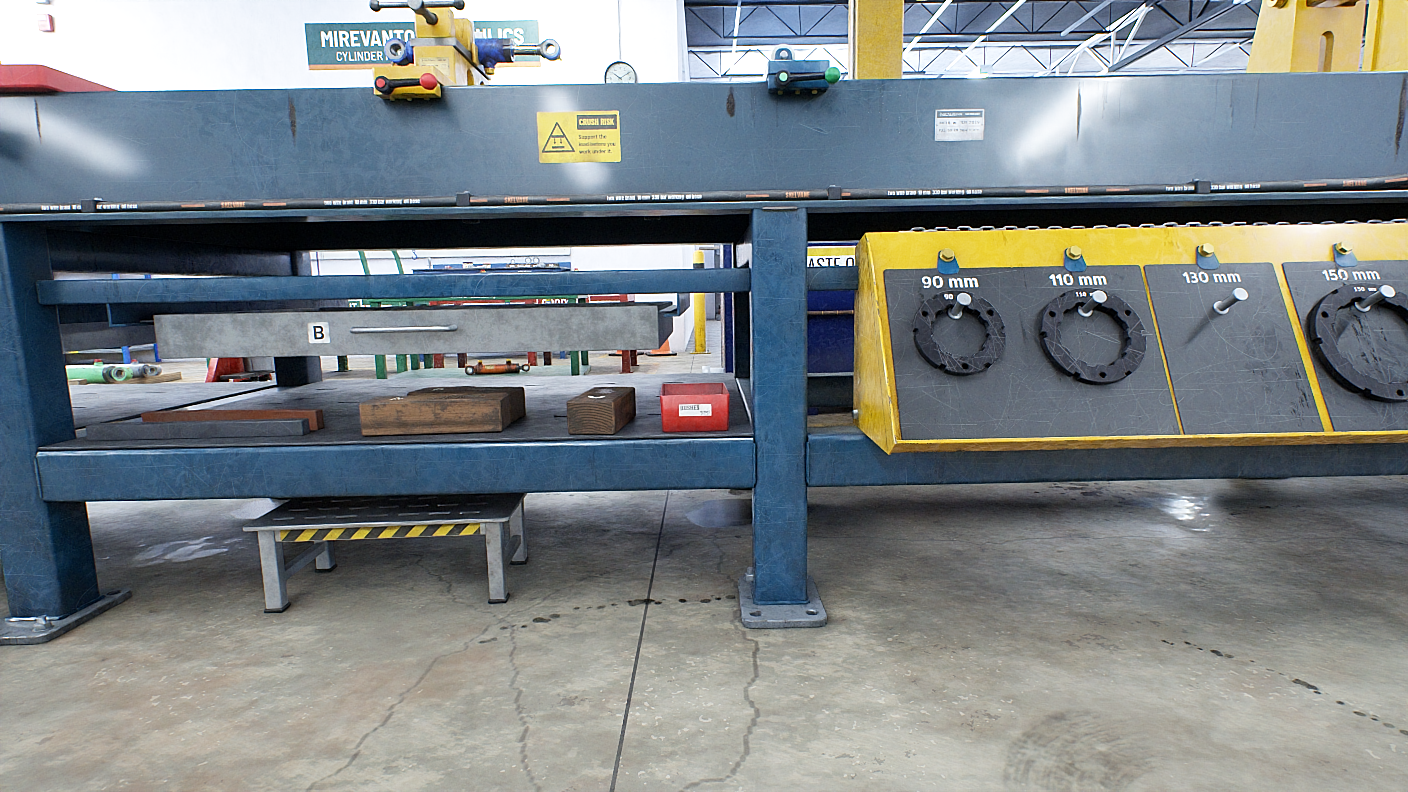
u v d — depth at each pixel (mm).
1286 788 893
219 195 1368
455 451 1355
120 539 1907
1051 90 1356
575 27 6990
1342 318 1243
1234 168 1380
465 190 1371
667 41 7017
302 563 1542
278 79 7030
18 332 1322
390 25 6965
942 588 1503
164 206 1310
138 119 1346
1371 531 1796
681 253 7310
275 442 1358
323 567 1651
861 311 1348
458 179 1368
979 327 1237
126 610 1468
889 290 1259
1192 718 1040
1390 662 1182
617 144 1361
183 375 6034
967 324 1238
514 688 1152
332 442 1354
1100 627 1320
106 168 1359
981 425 1179
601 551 1754
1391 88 1362
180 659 1264
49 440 1378
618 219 2208
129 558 1765
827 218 2214
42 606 1391
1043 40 11895
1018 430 1176
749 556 1703
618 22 6966
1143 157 1375
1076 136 1368
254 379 4031
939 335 1232
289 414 1471
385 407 1389
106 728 1064
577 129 1357
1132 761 949
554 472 1363
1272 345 1226
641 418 1544
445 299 3573
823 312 3451
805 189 1377
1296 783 902
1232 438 1135
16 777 957
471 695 1134
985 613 1385
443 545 1816
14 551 1374
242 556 1764
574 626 1362
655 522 1967
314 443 1354
